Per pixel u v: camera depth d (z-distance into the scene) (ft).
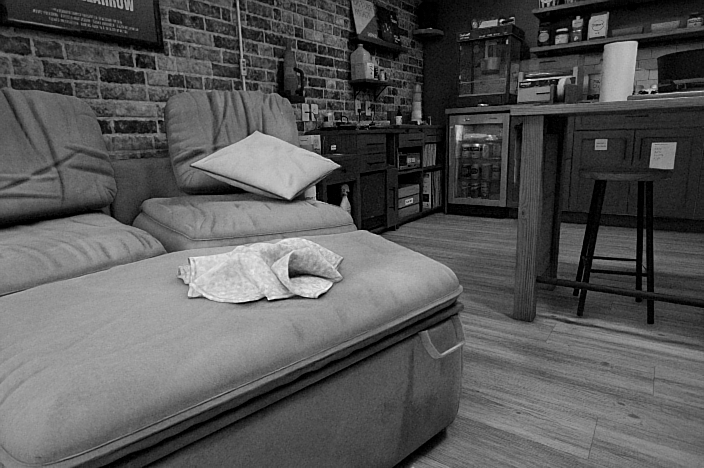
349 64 11.251
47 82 5.868
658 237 9.659
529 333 5.301
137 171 6.332
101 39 6.300
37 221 5.079
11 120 4.755
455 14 13.695
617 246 9.032
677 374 4.344
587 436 3.509
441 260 8.414
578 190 10.947
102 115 6.477
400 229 11.227
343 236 4.185
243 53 8.491
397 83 13.302
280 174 5.163
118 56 6.597
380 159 10.064
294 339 2.311
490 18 12.197
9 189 4.626
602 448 3.374
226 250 3.809
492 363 4.644
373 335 2.619
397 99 13.408
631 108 4.540
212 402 1.974
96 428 1.698
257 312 2.447
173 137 5.976
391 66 12.968
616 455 3.299
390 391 2.849
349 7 11.048
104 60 6.425
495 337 5.224
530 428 3.620
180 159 5.933
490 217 12.429
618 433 3.534
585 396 4.030
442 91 14.387
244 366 2.105
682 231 10.111
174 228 4.869
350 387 2.614
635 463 3.216
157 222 5.436
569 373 4.414
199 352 2.070
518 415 3.789
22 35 5.614
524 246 5.467
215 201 5.473
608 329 5.347
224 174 5.203
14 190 4.650
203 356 2.055
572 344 5.002
